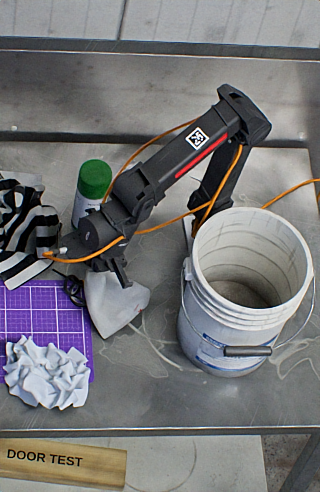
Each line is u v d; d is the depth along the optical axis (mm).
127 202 2325
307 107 2789
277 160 2861
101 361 2537
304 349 2621
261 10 2524
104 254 2449
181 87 2699
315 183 3029
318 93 2753
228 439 3181
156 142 2847
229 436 3185
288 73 2690
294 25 2568
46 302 2583
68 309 2583
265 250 2523
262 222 2465
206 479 3117
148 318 2604
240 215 2451
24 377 2453
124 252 2676
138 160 2803
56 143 2794
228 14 2526
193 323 2470
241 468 3145
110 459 3065
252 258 2558
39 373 2484
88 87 2673
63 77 2640
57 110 2726
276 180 2832
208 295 2357
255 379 2568
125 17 2509
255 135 2392
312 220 2791
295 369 2594
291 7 2524
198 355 2525
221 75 2678
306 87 2733
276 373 2582
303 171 2856
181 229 2727
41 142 2790
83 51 2577
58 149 2787
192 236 2513
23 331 2542
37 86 2657
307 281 2379
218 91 2349
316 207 2811
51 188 2731
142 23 2527
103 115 2754
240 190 2803
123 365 2540
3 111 2714
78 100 2705
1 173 2731
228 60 2640
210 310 2386
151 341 2577
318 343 2633
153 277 2655
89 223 2336
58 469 3032
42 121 2753
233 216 2448
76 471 3036
